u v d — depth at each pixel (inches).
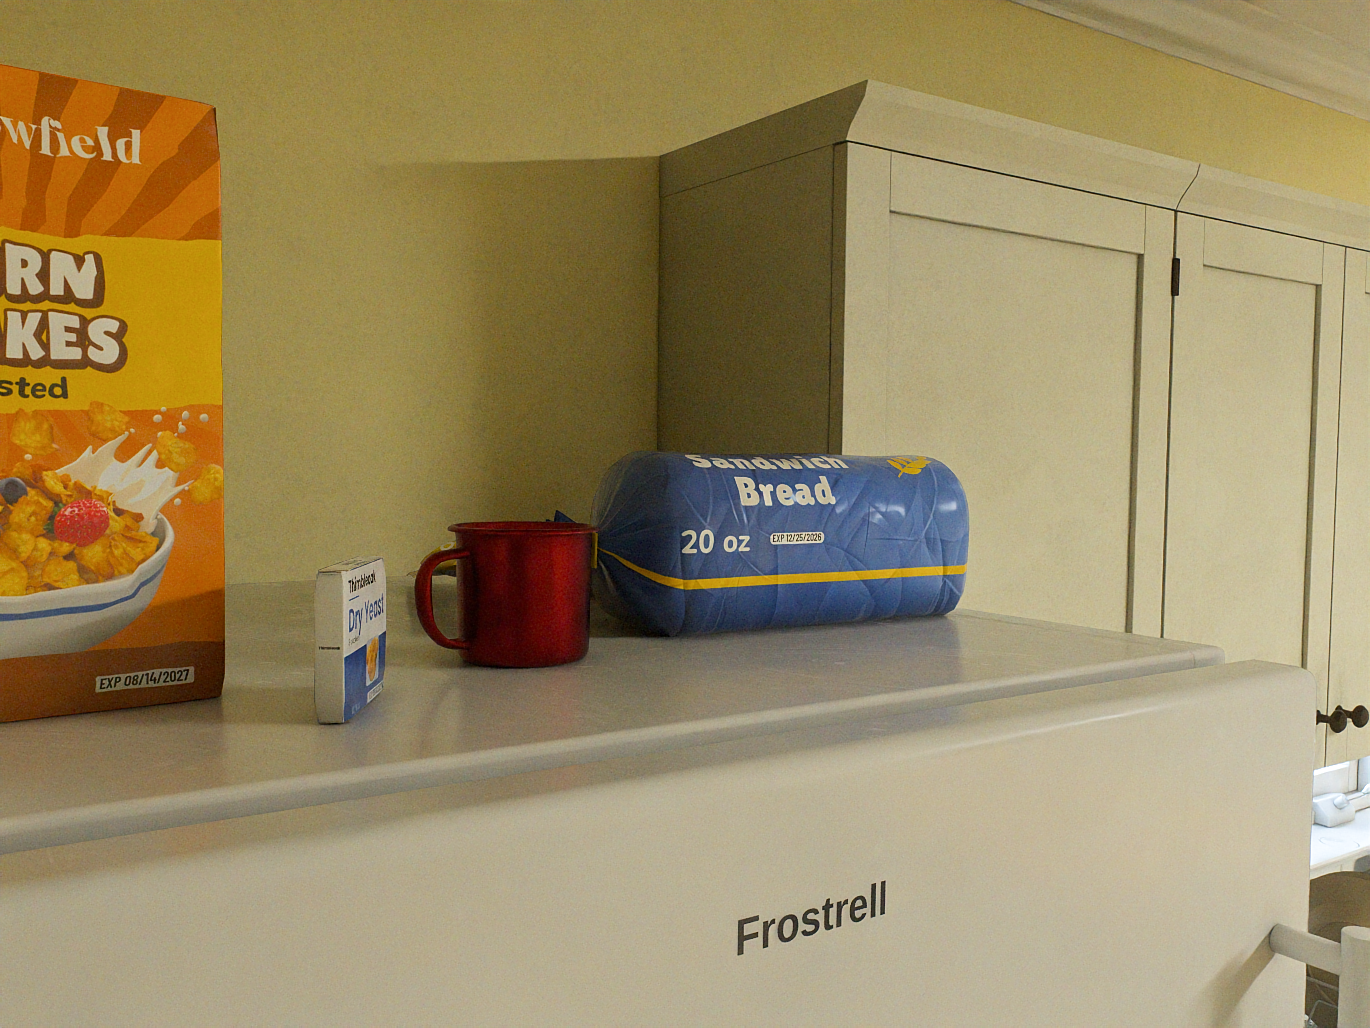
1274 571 64.33
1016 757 22.81
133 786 17.09
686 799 18.51
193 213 22.49
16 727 20.61
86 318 21.40
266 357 46.34
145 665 22.32
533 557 26.56
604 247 54.59
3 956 13.28
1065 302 53.47
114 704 22.03
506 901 16.79
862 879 20.68
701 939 18.77
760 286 49.84
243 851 14.99
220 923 14.59
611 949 17.83
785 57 59.93
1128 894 25.05
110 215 21.57
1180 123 78.70
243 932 14.75
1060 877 23.75
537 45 52.19
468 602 27.04
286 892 15.03
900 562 34.82
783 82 59.93
